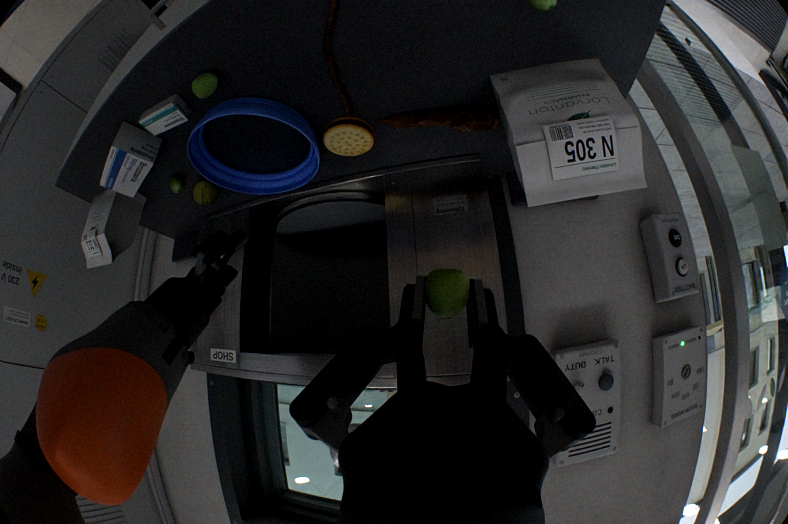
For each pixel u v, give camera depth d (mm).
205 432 476
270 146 336
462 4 169
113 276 521
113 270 522
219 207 488
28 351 208
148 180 351
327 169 415
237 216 476
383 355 137
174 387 204
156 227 525
